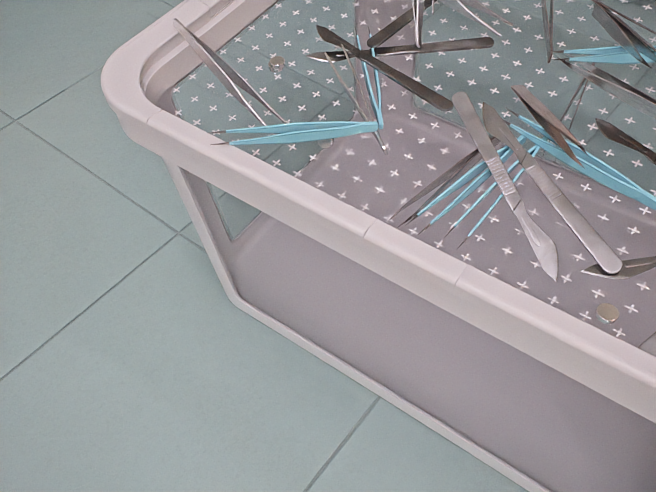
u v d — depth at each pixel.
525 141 0.464
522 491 0.551
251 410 0.600
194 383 0.618
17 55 0.923
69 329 0.659
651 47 0.491
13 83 0.888
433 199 0.431
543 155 0.450
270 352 0.635
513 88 0.494
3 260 0.713
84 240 0.726
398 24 0.536
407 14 0.543
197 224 0.556
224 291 0.680
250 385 0.615
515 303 0.346
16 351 0.646
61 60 0.916
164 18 0.508
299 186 0.402
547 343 0.349
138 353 0.640
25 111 0.855
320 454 0.574
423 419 0.575
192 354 0.637
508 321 0.351
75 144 0.817
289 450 0.577
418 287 0.386
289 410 0.599
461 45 0.529
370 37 0.534
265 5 0.568
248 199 0.437
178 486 0.562
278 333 0.648
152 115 0.444
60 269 0.704
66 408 0.609
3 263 0.711
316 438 0.582
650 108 0.467
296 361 0.628
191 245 0.718
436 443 0.577
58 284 0.692
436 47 0.529
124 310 0.670
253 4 0.553
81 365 0.634
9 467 0.579
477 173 0.446
